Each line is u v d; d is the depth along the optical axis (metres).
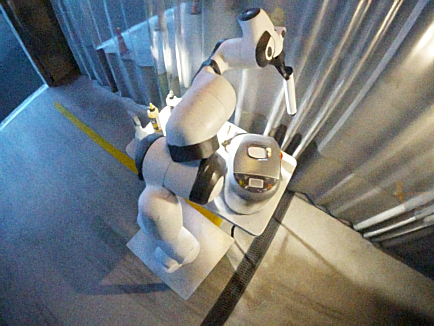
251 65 0.533
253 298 1.420
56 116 2.189
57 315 1.141
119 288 1.363
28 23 1.649
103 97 2.386
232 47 0.524
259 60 0.508
